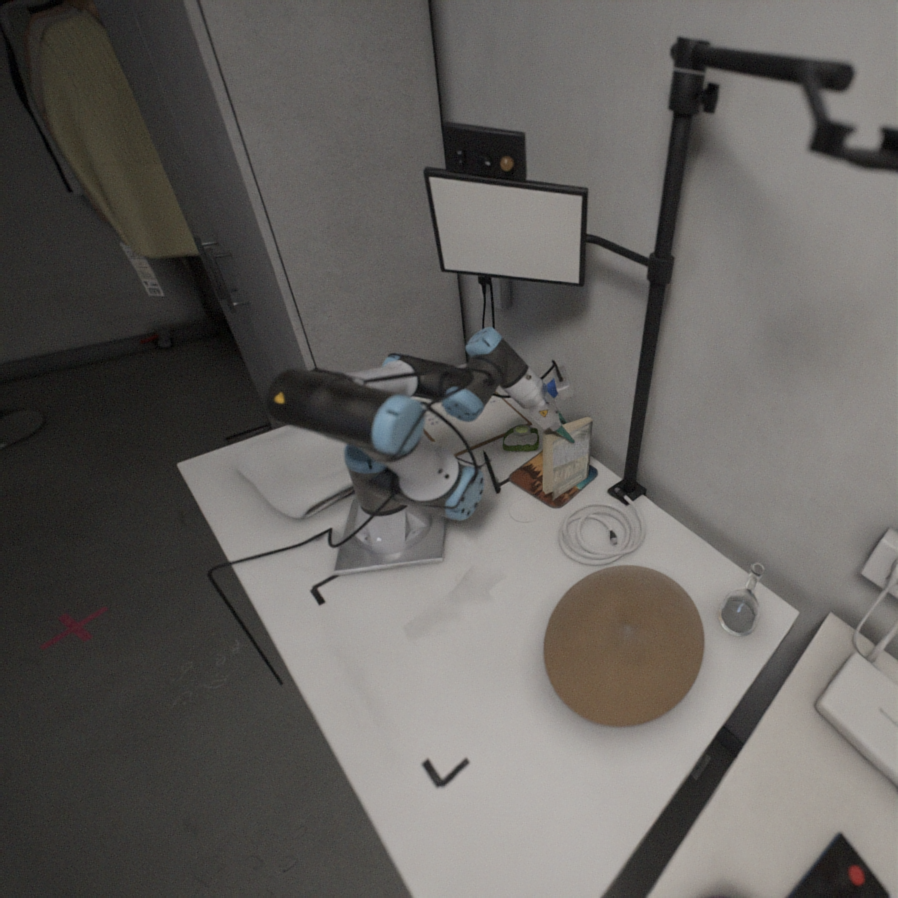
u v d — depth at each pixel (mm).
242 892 1025
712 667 809
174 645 1382
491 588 869
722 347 849
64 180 1877
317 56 892
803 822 634
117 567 1537
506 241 851
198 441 1996
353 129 986
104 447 1908
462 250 860
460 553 917
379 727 680
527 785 650
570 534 986
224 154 916
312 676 719
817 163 635
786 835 621
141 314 2356
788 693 763
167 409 2118
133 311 2330
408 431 611
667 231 748
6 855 1022
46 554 1540
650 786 667
